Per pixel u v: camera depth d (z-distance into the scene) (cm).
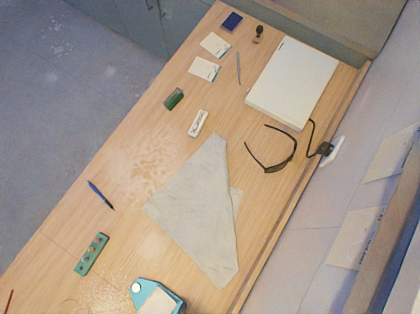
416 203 26.8
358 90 88.1
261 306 57.1
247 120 92.4
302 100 90.3
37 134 176.5
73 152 173.0
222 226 81.0
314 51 96.0
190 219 82.9
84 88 186.1
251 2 101.6
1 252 155.9
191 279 78.2
